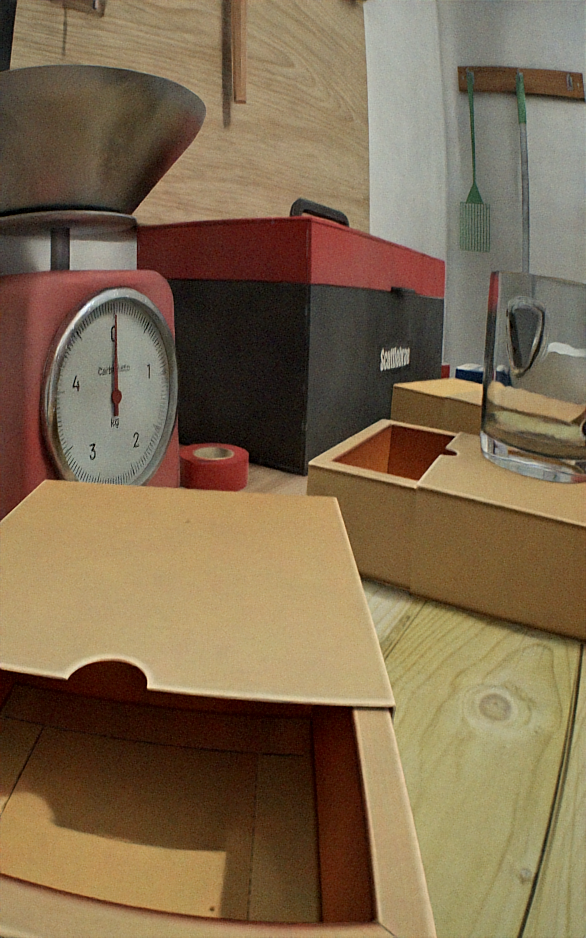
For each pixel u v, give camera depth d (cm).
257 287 47.0
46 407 31.0
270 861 13.9
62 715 19.5
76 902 7.9
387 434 39.4
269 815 15.5
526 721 18.4
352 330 50.6
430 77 129.5
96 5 43.2
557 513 23.2
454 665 22.4
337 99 86.2
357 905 8.7
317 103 81.3
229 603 16.8
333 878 11.5
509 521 24.3
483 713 19.3
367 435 36.7
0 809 15.2
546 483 27.3
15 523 22.2
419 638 24.6
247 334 48.5
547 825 13.6
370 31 97.6
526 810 14.4
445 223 147.5
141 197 35.7
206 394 52.5
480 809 14.9
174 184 60.3
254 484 45.2
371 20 97.6
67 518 22.8
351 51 88.6
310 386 45.6
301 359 45.4
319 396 47.1
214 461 43.1
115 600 16.9
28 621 15.5
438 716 19.5
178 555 19.9
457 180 143.8
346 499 29.9
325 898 12.1
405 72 114.3
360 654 14.2
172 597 17.1
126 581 18.0
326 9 80.3
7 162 29.3
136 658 14.1
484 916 11.3
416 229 127.2
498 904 11.5
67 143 28.7
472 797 15.5
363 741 11.5
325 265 45.1
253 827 15.1
